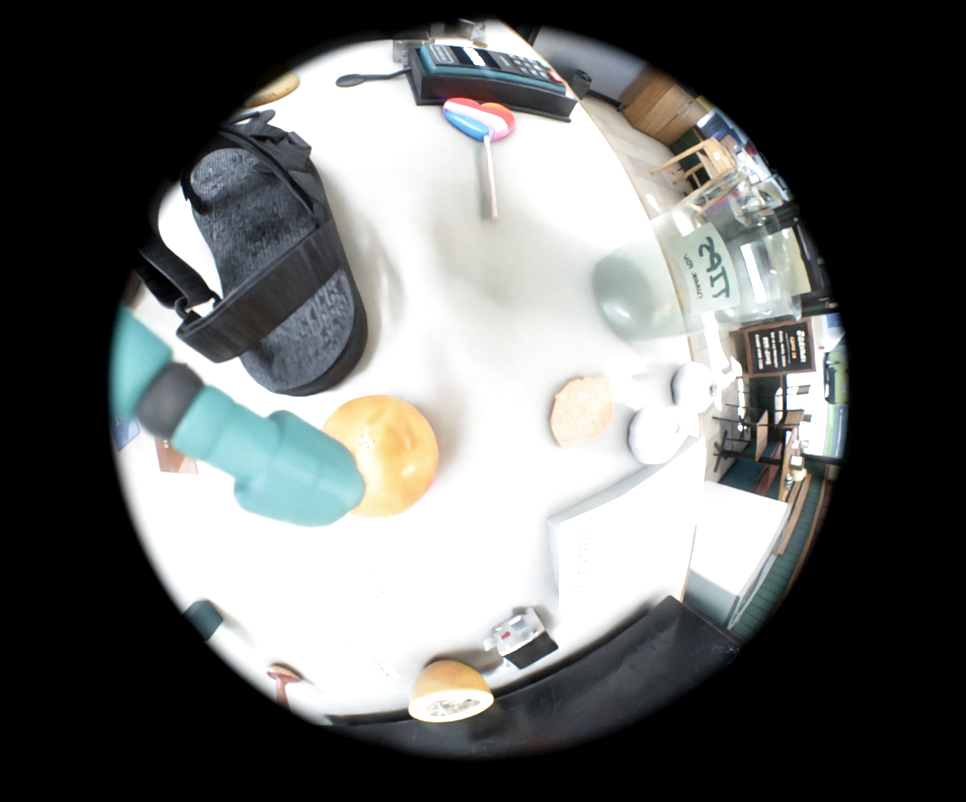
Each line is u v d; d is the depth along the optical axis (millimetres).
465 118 132
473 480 148
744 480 1479
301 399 123
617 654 151
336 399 128
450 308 144
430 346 141
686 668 98
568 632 175
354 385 131
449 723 113
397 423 97
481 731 102
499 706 128
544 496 161
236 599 100
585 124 178
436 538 143
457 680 110
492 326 150
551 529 154
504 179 152
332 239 76
